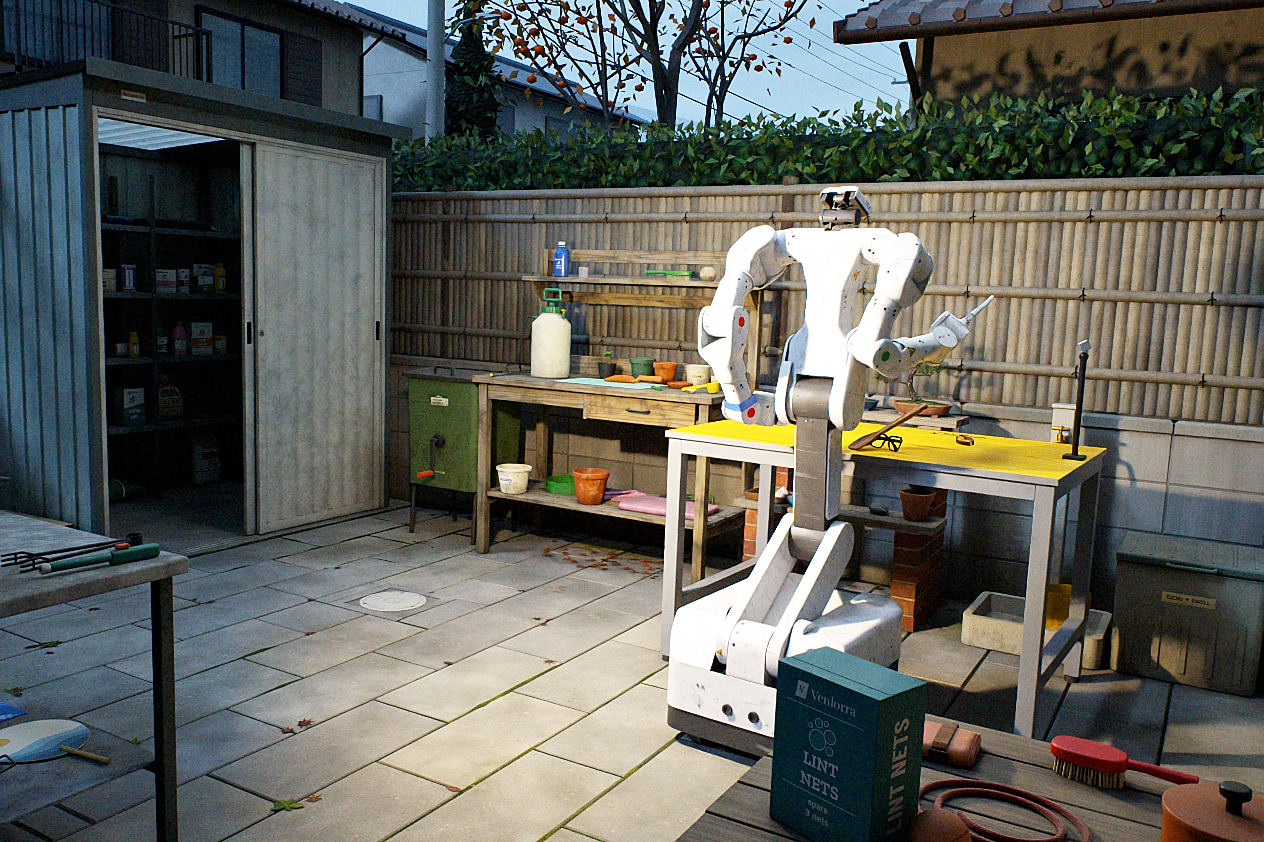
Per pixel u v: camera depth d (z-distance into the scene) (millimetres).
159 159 6070
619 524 5319
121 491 5707
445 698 3187
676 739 2966
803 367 2977
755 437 3401
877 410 4303
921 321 4470
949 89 6682
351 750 2814
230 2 16301
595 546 5139
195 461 6240
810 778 1213
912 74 6437
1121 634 3615
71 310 4298
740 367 3005
